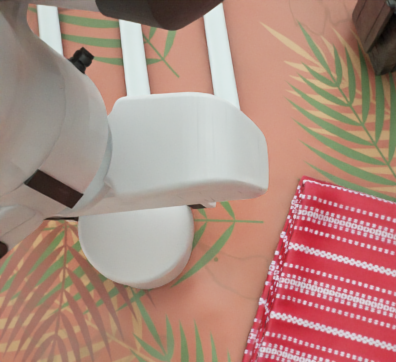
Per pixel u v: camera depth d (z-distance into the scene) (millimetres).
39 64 404
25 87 387
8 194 412
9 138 387
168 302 671
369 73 702
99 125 445
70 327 669
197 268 676
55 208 445
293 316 654
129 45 699
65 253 679
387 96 699
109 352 665
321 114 696
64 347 666
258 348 651
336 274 663
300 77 702
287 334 652
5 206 424
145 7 342
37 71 400
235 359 664
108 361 664
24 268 677
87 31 710
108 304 672
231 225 681
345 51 705
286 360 649
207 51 706
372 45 653
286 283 654
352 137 693
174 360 664
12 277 676
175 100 478
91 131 436
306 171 688
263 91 700
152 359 664
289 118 696
